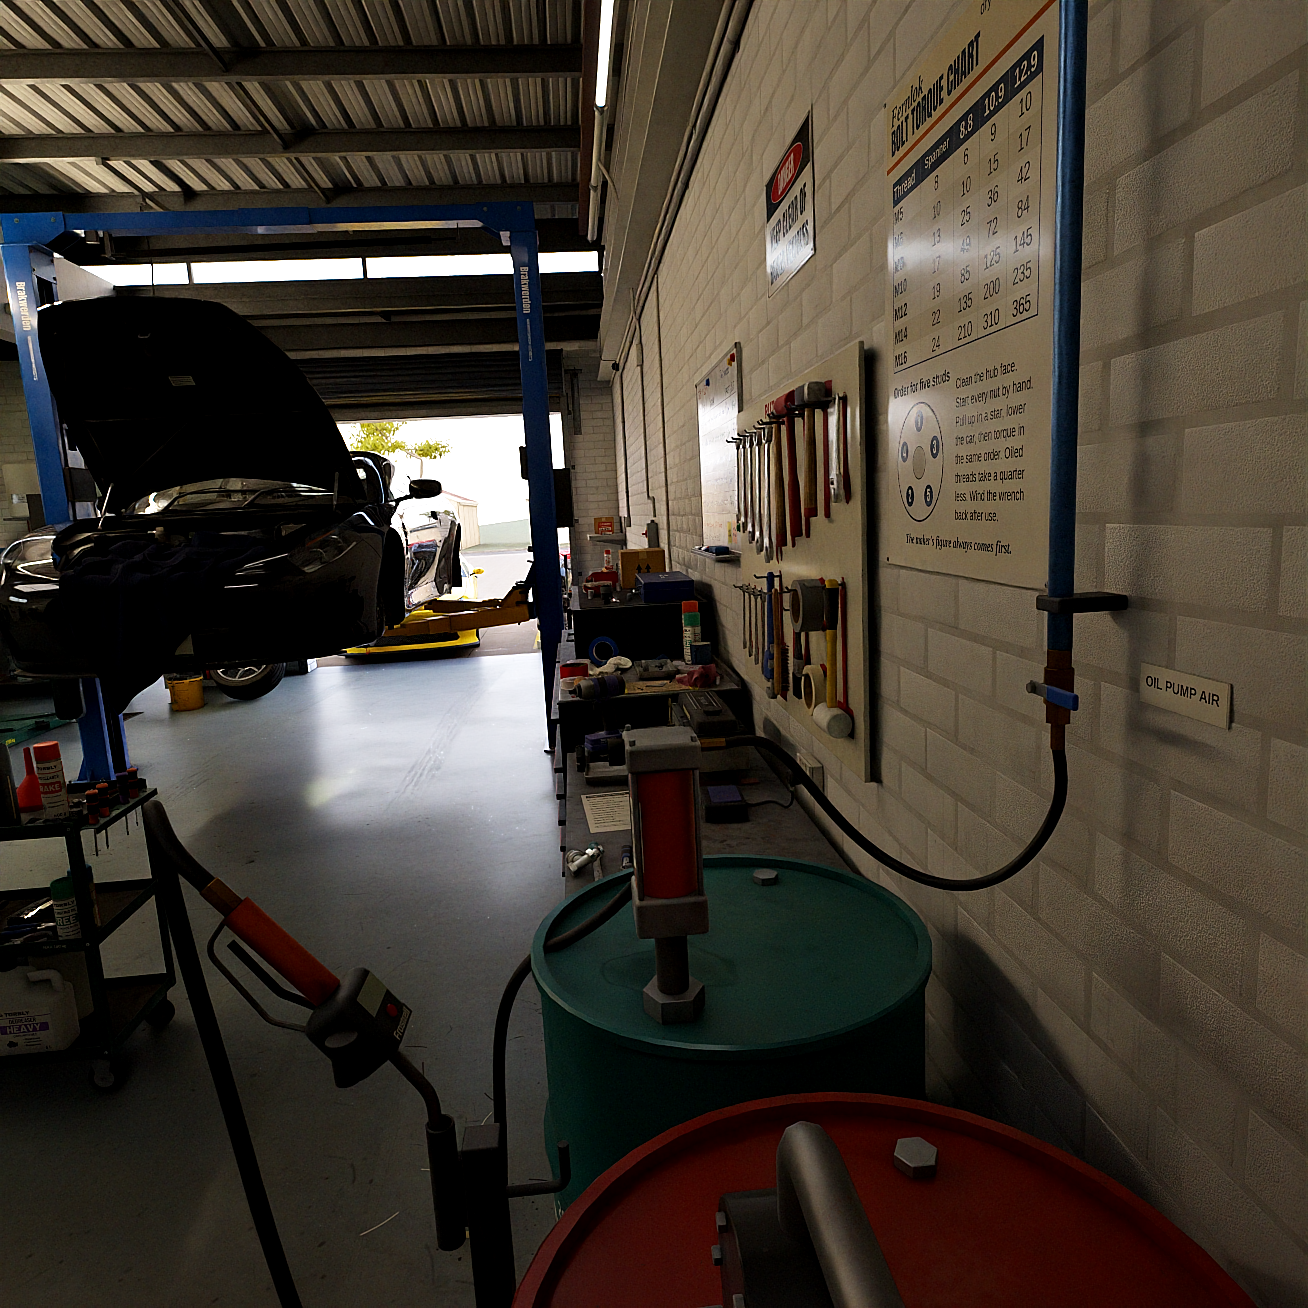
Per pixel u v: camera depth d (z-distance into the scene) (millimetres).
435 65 5096
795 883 1498
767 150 2267
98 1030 2625
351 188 7059
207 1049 937
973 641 1276
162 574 3907
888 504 1560
